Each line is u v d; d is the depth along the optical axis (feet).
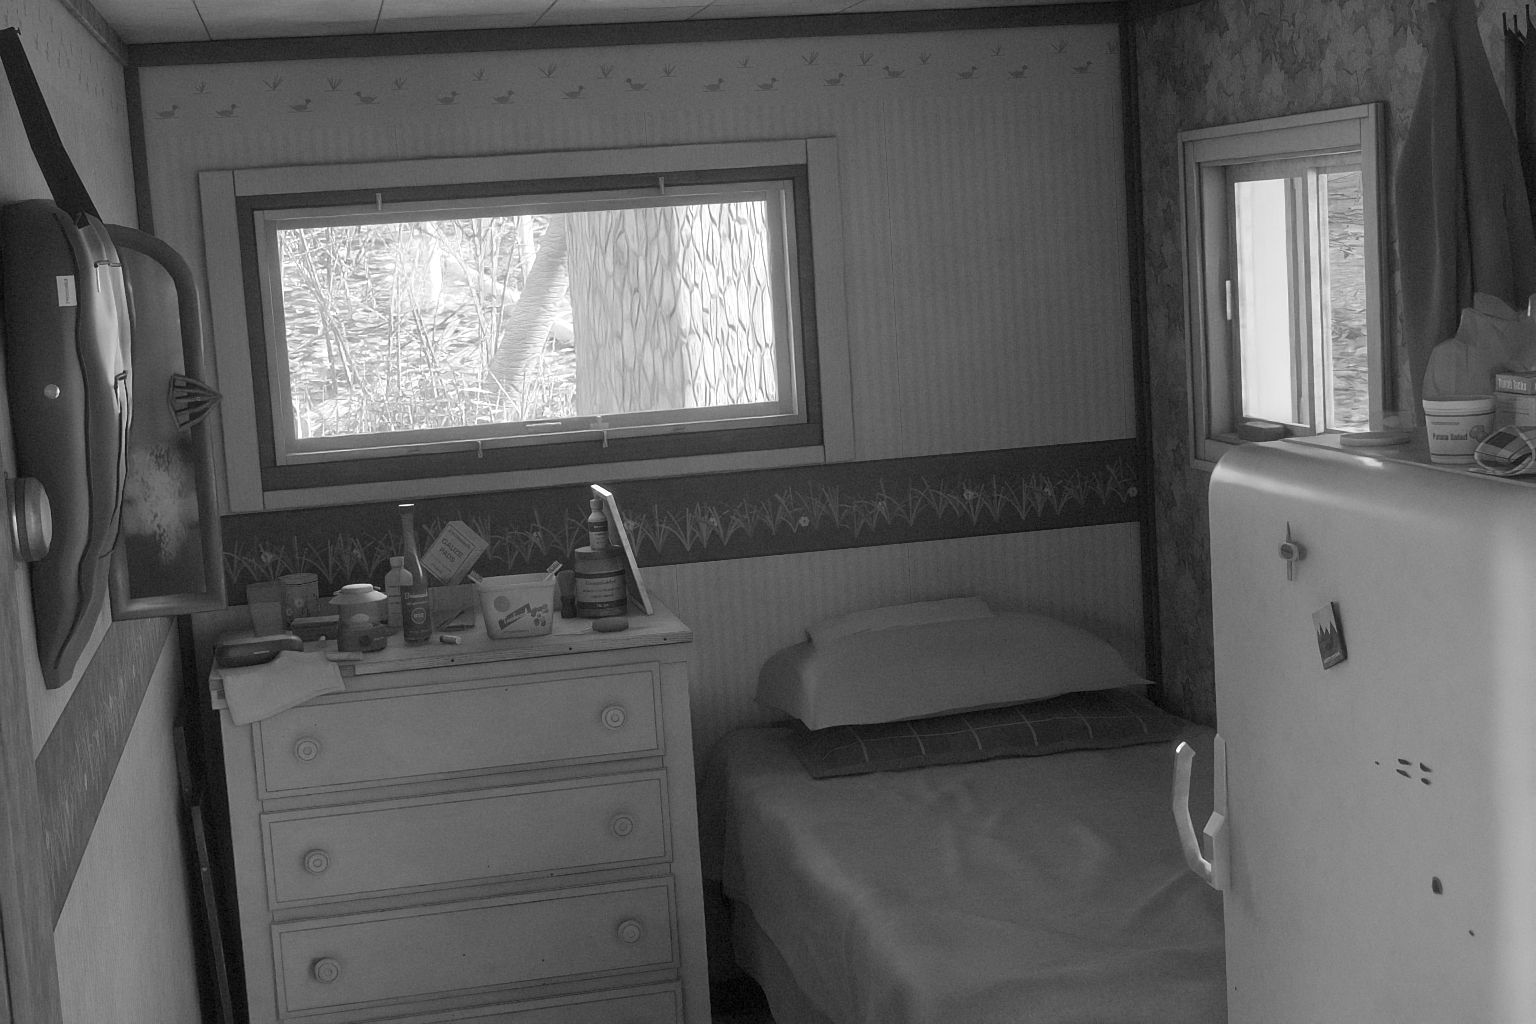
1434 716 7.336
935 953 10.436
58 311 7.650
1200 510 15.197
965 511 15.827
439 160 14.725
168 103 14.372
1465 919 7.276
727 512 15.460
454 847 13.393
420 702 13.251
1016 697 14.434
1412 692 7.451
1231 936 9.264
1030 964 10.234
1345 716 7.936
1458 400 7.993
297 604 14.448
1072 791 13.227
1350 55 12.461
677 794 13.704
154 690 12.502
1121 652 16.200
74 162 10.684
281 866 13.185
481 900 13.488
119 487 7.996
